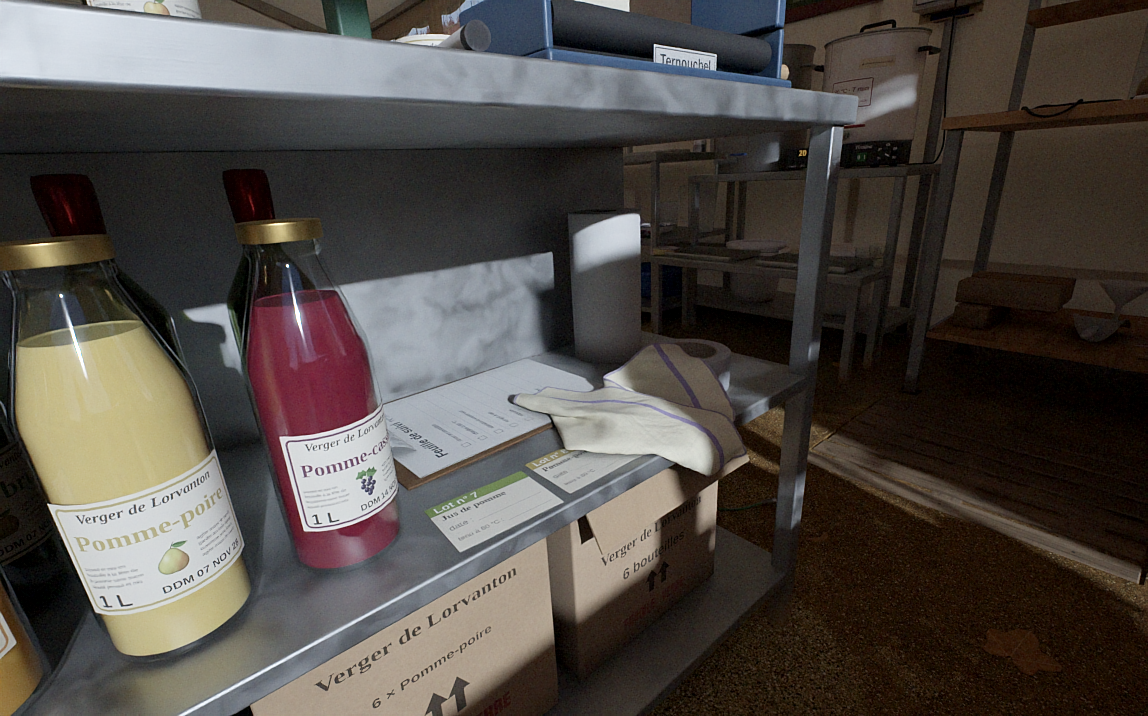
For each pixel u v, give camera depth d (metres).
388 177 0.684
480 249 0.794
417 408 0.702
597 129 0.541
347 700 0.465
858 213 2.464
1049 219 1.969
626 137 0.686
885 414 1.657
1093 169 1.849
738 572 0.874
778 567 0.877
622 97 0.406
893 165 2.058
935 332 1.695
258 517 0.493
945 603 0.944
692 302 2.637
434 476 0.540
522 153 0.805
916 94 1.877
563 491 0.509
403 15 5.011
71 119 0.296
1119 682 0.789
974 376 1.906
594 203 0.919
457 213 0.758
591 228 0.776
